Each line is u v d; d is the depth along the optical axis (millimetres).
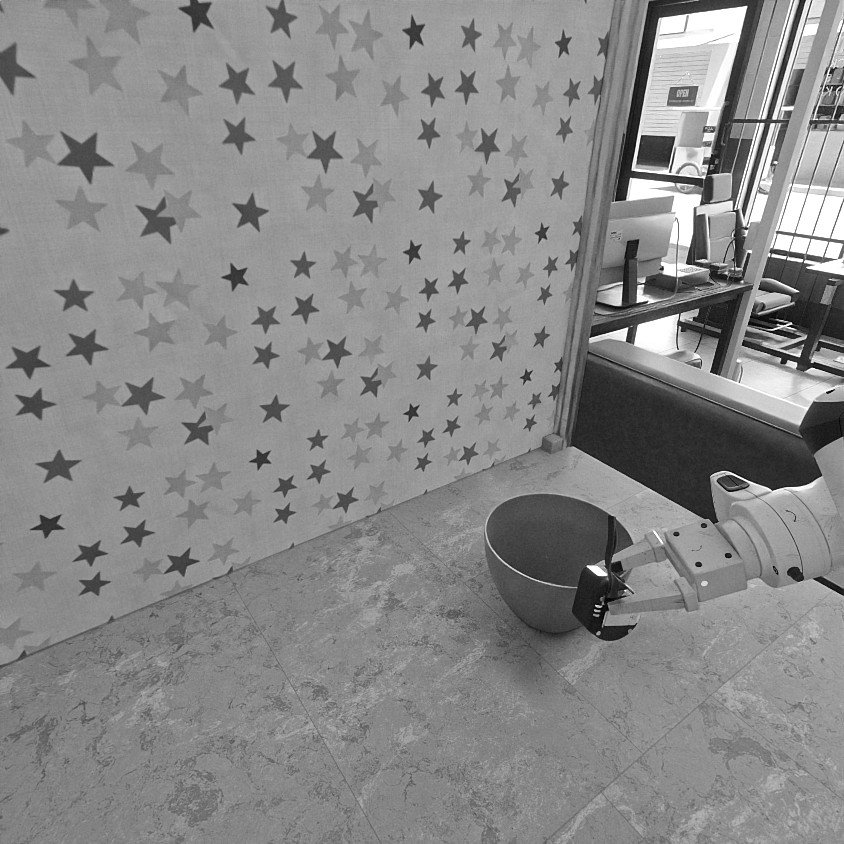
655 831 550
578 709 654
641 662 710
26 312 572
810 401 3260
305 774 589
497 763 601
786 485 1389
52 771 593
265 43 599
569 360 1071
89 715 645
